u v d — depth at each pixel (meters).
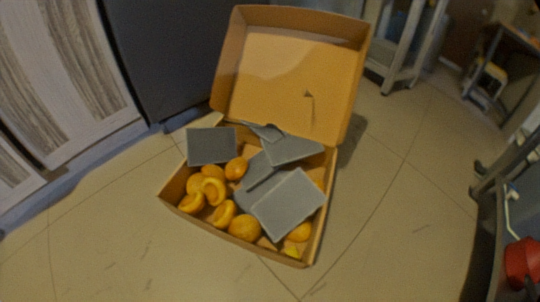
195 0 0.389
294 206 0.380
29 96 0.224
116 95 0.433
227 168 0.482
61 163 0.382
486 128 0.801
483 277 0.254
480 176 0.515
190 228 0.411
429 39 0.704
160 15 0.358
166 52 0.440
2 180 0.199
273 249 0.386
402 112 0.787
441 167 0.550
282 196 0.397
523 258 0.115
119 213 0.414
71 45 0.258
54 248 0.296
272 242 0.374
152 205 0.442
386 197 0.475
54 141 0.337
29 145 0.271
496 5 0.851
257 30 0.472
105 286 0.278
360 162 0.563
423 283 0.299
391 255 0.362
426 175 0.526
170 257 0.357
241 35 0.471
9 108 0.184
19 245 0.248
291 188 0.397
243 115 0.529
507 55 0.876
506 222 0.222
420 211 0.436
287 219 0.374
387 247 0.377
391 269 0.338
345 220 0.433
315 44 0.436
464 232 0.368
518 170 0.311
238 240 0.321
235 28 0.431
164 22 0.378
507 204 0.252
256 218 0.420
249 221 0.372
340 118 0.454
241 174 0.466
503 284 0.132
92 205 0.416
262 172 0.466
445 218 0.411
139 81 0.435
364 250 0.378
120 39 0.327
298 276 0.346
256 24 0.465
